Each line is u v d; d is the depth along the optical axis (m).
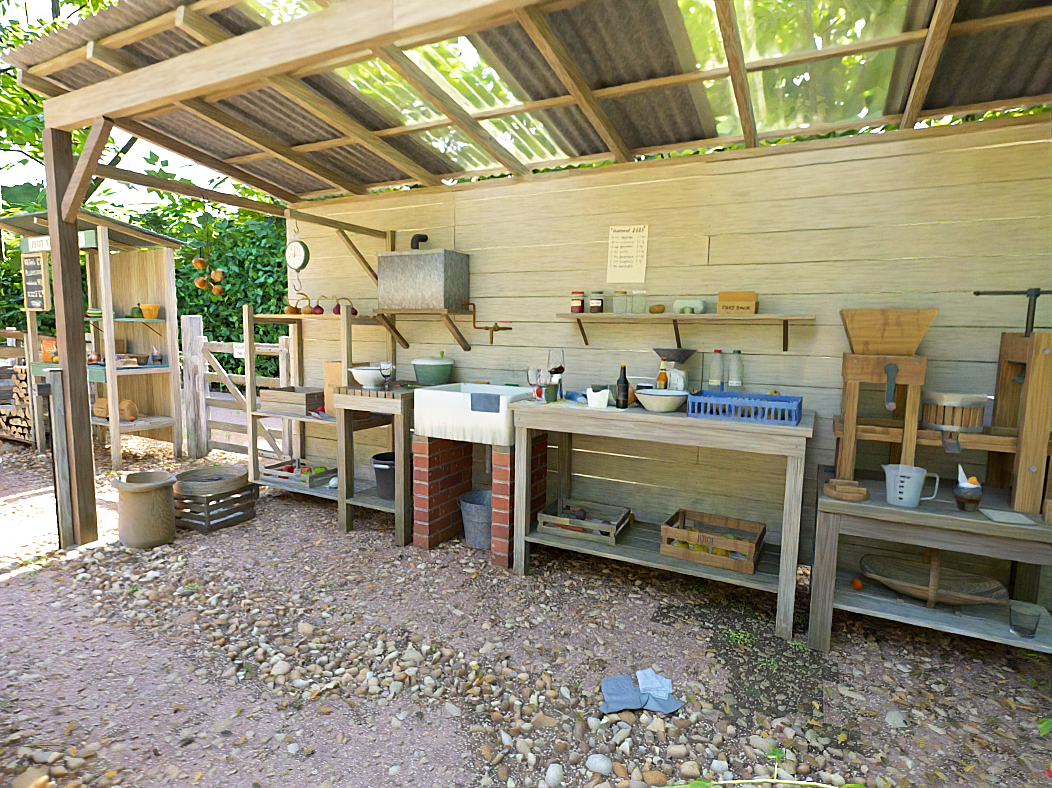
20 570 2.765
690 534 2.493
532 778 1.562
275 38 2.077
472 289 3.484
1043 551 1.844
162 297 5.052
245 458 5.153
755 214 2.718
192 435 5.057
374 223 3.789
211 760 1.585
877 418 2.455
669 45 2.185
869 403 2.573
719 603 2.555
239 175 3.757
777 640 2.257
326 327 4.076
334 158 3.534
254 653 2.133
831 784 1.560
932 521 1.961
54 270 2.910
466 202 3.448
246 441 5.721
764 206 2.697
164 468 4.764
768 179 2.679
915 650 2.186
